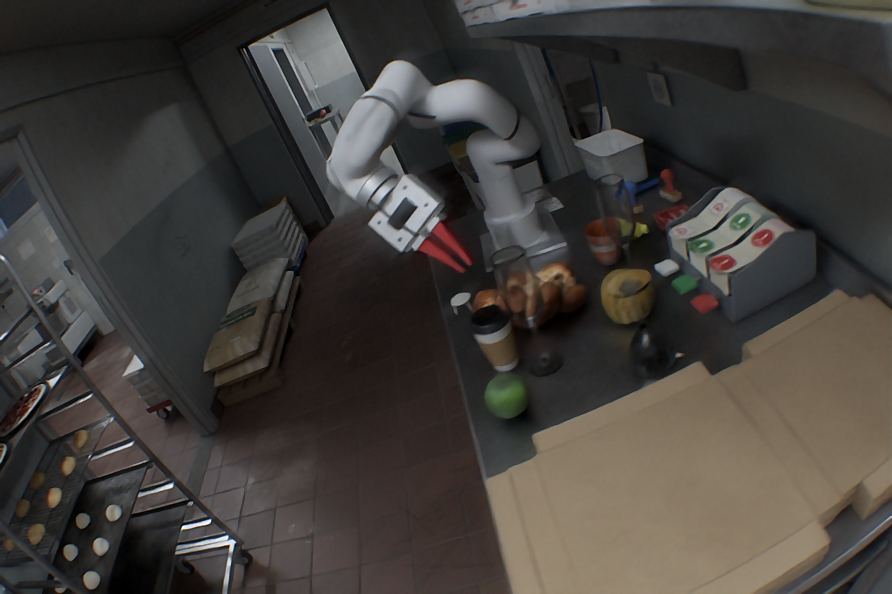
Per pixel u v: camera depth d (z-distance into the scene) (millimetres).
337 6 4104
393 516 1827
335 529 1871
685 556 432
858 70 170
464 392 869
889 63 143
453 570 1532
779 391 534
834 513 384
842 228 617
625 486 541
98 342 5535
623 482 547
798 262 681
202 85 4309
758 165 812
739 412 543
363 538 1783
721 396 577
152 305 2630
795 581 368
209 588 1780
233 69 4279
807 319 597
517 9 740
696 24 310
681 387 622
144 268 2667
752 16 239
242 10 3997
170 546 1452
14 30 1522
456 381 2360
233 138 4619
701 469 509
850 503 395
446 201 4373
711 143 961
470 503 1750
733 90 729
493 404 731
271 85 4668
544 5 630
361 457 2171
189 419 2725
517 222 1144
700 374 624
